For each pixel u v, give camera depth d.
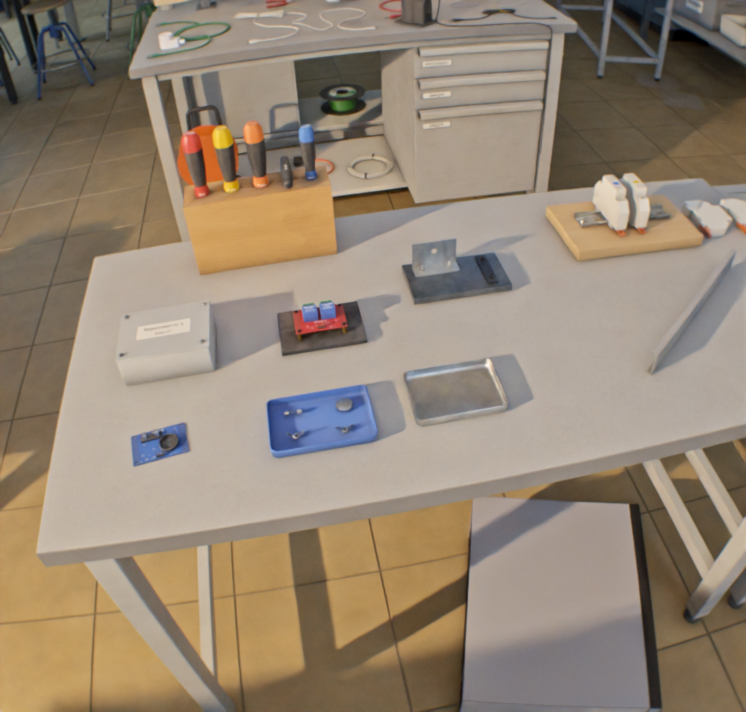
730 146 2.878
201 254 0.945
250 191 0.910
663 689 1.203
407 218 1.056
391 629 1.340
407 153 2.162
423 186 2.129
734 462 1.595
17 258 2.419
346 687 1.253
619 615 1.164
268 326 0.880
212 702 1.072
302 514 0.670
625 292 0.903
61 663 1.284
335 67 3.690
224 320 0.893
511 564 1.258
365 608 1.377
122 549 0.656
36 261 2.392
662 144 2.878
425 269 0.931
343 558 1.467
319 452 0.725
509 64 1.882
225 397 0.790
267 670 1.282
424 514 1.543
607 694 1.058
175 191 1.952
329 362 0.826
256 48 1.681
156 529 0.659
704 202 1.044
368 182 2.300
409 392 0.781
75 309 2.160
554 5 4.642
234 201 0.898
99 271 0.994
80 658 1.295
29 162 3.058
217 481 0.701
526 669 1.104
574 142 2.889
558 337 0.842
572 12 4.501
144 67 1.647
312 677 1.270
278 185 0.918
